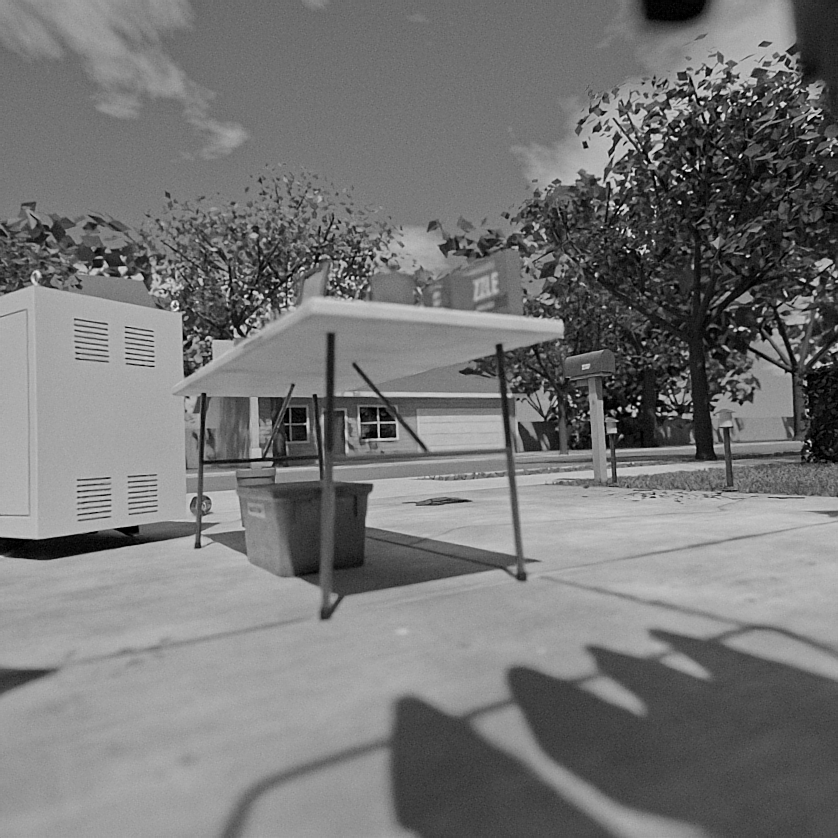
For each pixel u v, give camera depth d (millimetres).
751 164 9004
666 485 5096
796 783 718
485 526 3040
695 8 450
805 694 955
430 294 1733
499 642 1243
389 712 938
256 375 2265
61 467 2658
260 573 2088
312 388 2795
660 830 638
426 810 685
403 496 5237
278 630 1400
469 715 915
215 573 2130
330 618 1464
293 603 1645
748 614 1380
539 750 805
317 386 2721
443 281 1665
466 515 3565
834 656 1111
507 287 1695
